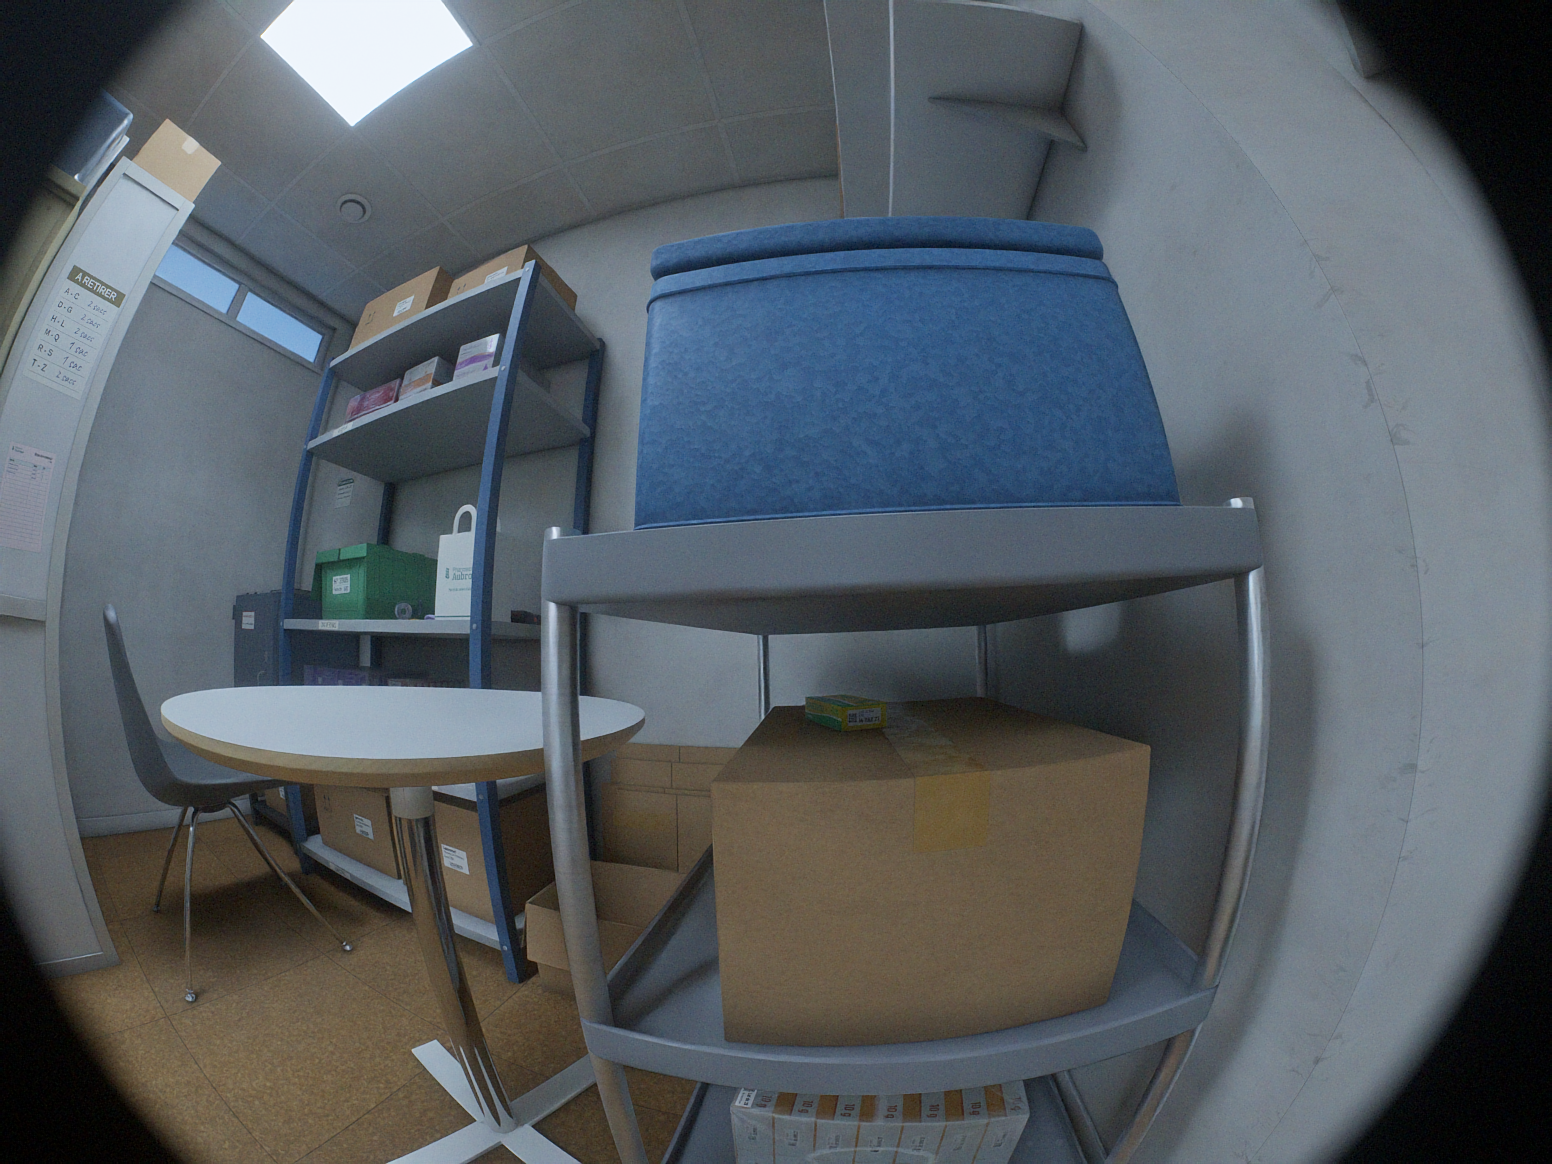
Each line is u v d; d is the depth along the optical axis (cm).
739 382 30.5
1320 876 15.2
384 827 99.2
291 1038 34.5
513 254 117.3
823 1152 26.7
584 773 125.8
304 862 96.8
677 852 116.4
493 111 97.6
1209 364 30.9
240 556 133.8
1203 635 36.6
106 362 31.6
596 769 129.2
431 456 139.1
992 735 36.9
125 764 64.2
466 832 91.8
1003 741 34.2
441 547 107.8
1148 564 22.5
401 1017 55.7
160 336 76.0
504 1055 55.0
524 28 69.6
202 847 78.9
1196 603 37.9
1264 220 17.4
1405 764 10.1
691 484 30.1
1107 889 23.9
